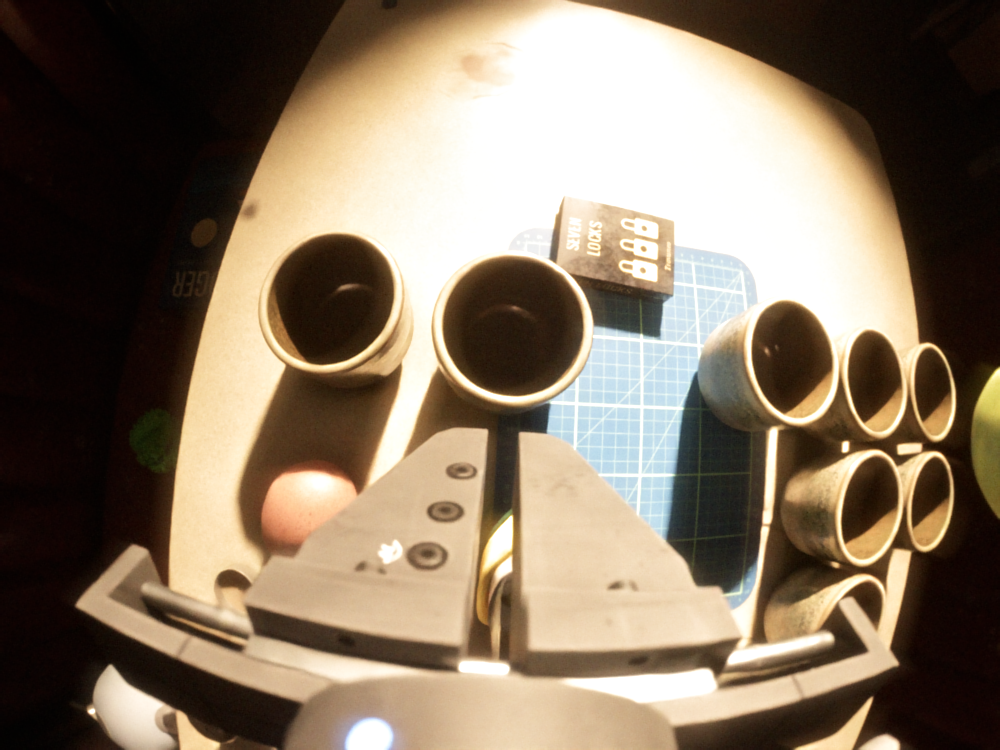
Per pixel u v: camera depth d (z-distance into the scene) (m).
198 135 0.672
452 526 0.090
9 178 0.294
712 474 0.310
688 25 1.395
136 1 1.327
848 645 0.055
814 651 0.059
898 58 0.690
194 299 0.551
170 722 0.307
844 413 0.250
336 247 0.256
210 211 0.577
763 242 0.354
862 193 0.383
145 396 0.579
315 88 0.356
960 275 0.526
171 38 1.258
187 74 1.215
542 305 0.293
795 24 1.100
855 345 0.288
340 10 0.381
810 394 0.264
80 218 0.453
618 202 0.349
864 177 0.389
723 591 0.294
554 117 0.362
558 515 0.096
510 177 0.347
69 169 0.393
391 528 0.088
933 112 0.618
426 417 0.308
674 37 0.401
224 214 0.577
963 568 0.421
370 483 0.298
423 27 0.378
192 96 0.574
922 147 0.685
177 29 1.270
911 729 0.373
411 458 0.116
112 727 0.267
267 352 0.309
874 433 0.242
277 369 0.307
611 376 0.319
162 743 0.297
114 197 0.507
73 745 0.305
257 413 0.301
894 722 0.421
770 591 0.298
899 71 0.702
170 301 0.548
